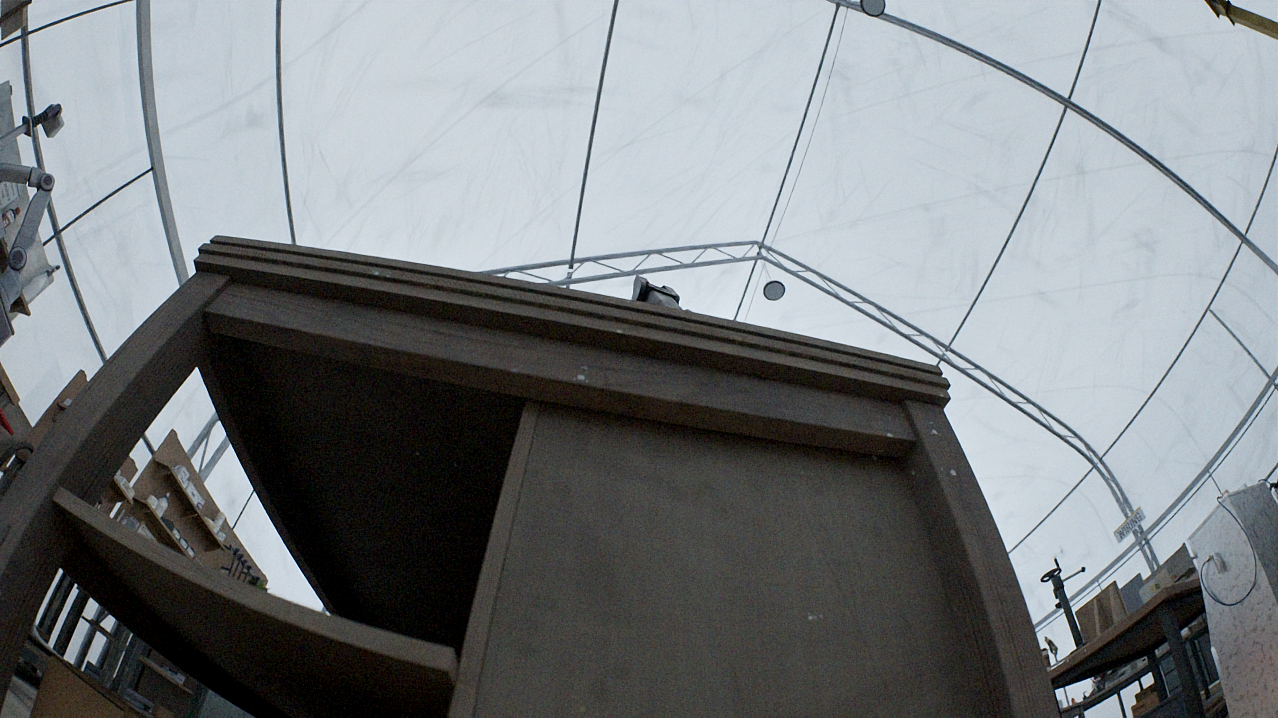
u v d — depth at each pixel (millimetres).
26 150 1155
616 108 5129
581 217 5835
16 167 743
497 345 573
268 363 660
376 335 547
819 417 580
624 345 603
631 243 6476
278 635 325
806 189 6850
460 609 1124
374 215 4522
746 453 573
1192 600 1007
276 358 652
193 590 303
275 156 3437
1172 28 2622
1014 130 4716
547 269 6066
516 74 4355
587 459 526
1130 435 4716
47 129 738
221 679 590
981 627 385
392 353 540
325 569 1023
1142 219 3980
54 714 182
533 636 373
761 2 4979
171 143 2302
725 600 427
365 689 396
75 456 310
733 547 473
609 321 605
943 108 5182
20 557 217
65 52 1171
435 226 4960
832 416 586
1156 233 3898
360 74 3608
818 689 367
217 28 2313
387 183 4396
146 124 1801
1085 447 5302
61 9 1003
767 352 618
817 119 6286
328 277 573
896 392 623
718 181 6527
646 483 516
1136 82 3338
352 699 451
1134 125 3598
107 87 1586
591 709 335
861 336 7275
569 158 5255
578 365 573
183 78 2195
